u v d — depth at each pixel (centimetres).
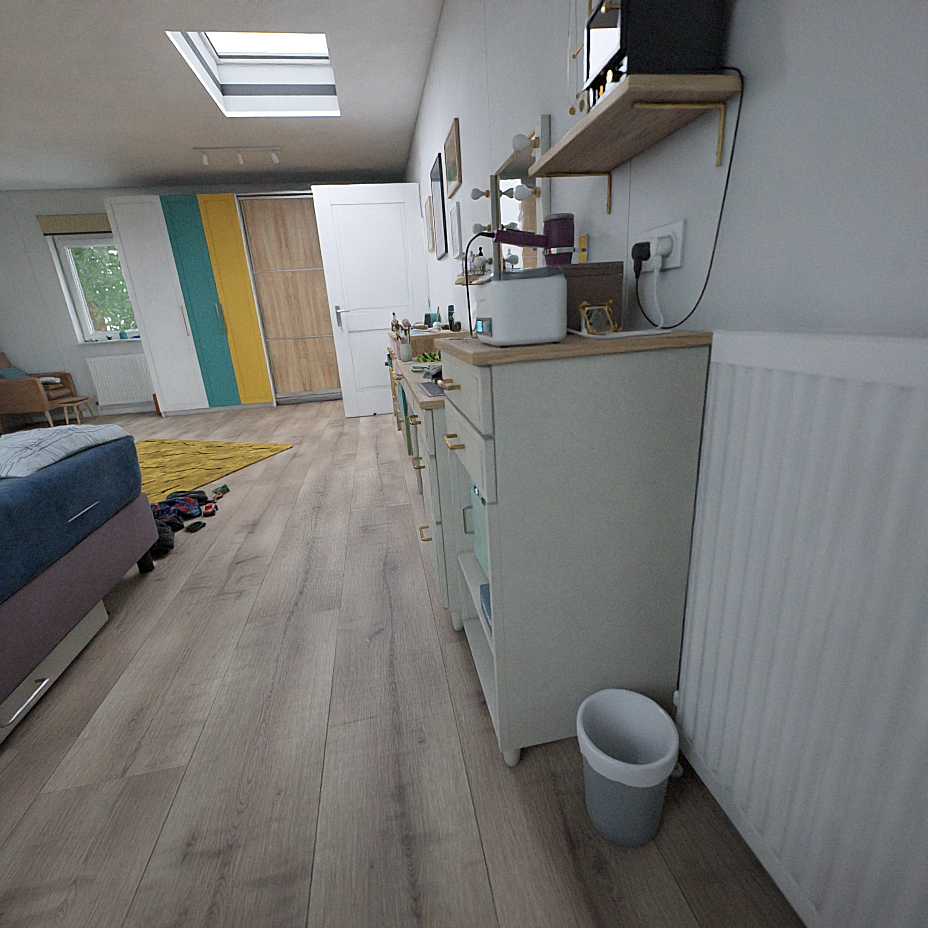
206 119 381.3
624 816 85.3
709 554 77.3
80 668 146.5
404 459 333.8
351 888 85.0
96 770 111.7
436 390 138.7
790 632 62.6
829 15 57.3
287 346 569.0
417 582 180.2
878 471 48.7
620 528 89.7
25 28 254.6
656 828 89.1
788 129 64.4
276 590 181.6
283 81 378.4
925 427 44.0
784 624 63.1
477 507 119.8
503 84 176.6
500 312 75.0
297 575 191.2
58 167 464.6
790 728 64.2
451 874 86.1
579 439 82.7
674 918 77.8
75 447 162.6
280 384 580.4
